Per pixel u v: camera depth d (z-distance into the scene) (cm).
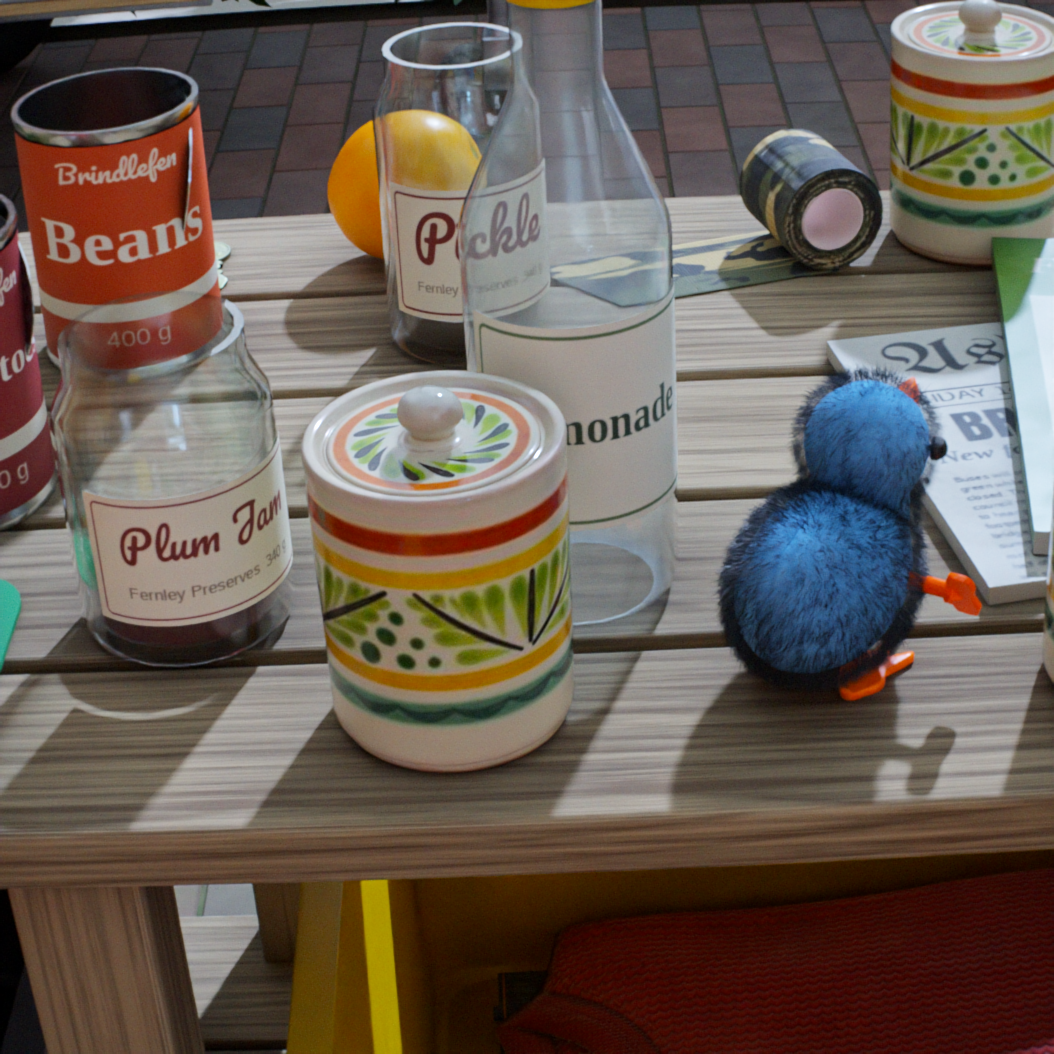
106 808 66.1
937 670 70.3
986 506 77.2
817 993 106.4
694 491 80.6
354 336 92.4
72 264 87.5
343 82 389.8
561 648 66.7
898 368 86.3
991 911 109.0
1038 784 65.1
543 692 66.5
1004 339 87.2
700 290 94.5
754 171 96.6
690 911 118.3
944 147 92.9
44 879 66.0
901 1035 103.2
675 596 74.6
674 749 67.5
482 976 119.2
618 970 110.3
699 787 65.8
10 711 70.6
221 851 65.4
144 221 86.7
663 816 64.9
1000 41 92.7
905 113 93.8
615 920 113.7
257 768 67.5
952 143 92.6
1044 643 68.9
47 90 89.5
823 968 107.7
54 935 69.4
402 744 66.2
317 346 91.8
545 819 65.0
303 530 79.3
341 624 65.3
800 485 68.1
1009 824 65.2
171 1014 71.8
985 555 74.5
